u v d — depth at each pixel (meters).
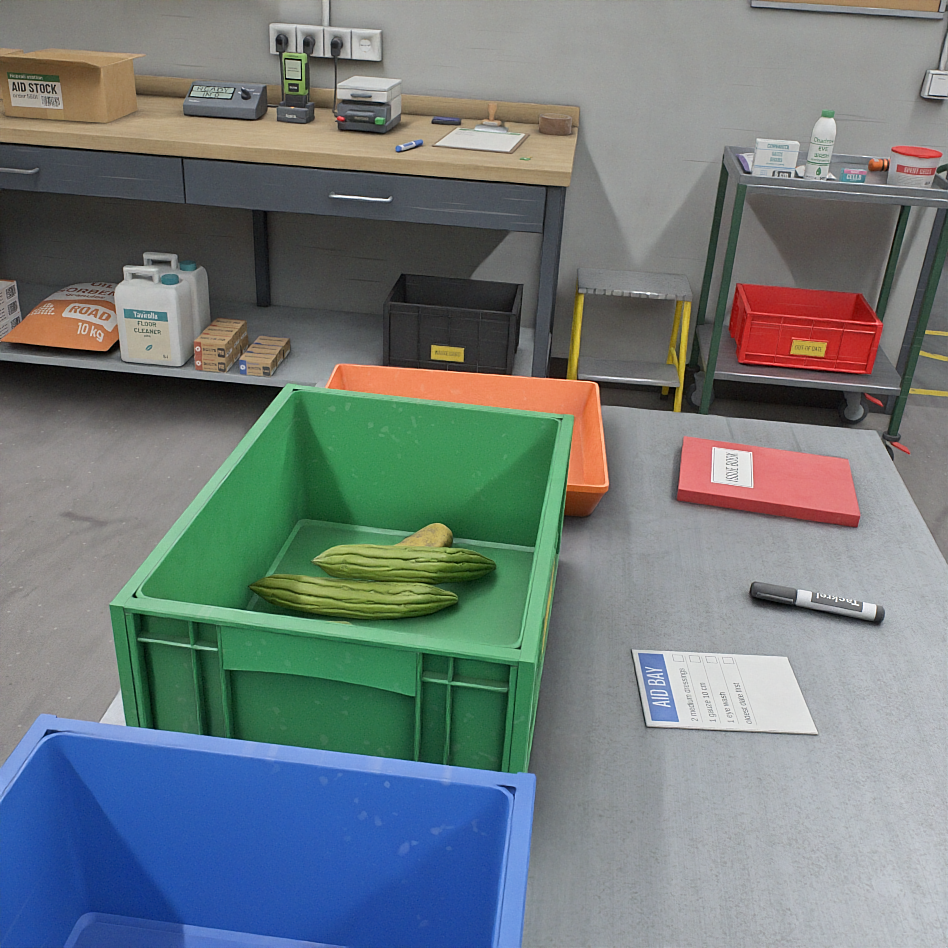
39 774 0.594
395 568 0.966
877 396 3.619
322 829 0.613
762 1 3.076
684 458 1.304
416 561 0.977
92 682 2.178
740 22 3.124
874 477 1.321
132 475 2.971
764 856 0.766
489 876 0.615
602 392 3.683
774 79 3.186
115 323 3.239
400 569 0.971
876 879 0.753
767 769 0.846
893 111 3.190
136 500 2.849
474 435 1.045
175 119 3.038
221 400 3.454
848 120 3.216
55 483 2.908
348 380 1.433
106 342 3.170
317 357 3.255
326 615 0.977
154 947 0.657
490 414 1.032
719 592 1.071
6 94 2.918
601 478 1.189
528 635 0.710
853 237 3.379
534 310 3.618
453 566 0.995
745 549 1.149
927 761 0.865
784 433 1.424
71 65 2.847
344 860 0.624
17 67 2.881
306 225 3.570
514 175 2.703
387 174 2.748
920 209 3.314
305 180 2.775
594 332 3.630
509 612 0.997
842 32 3.105
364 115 2.954
